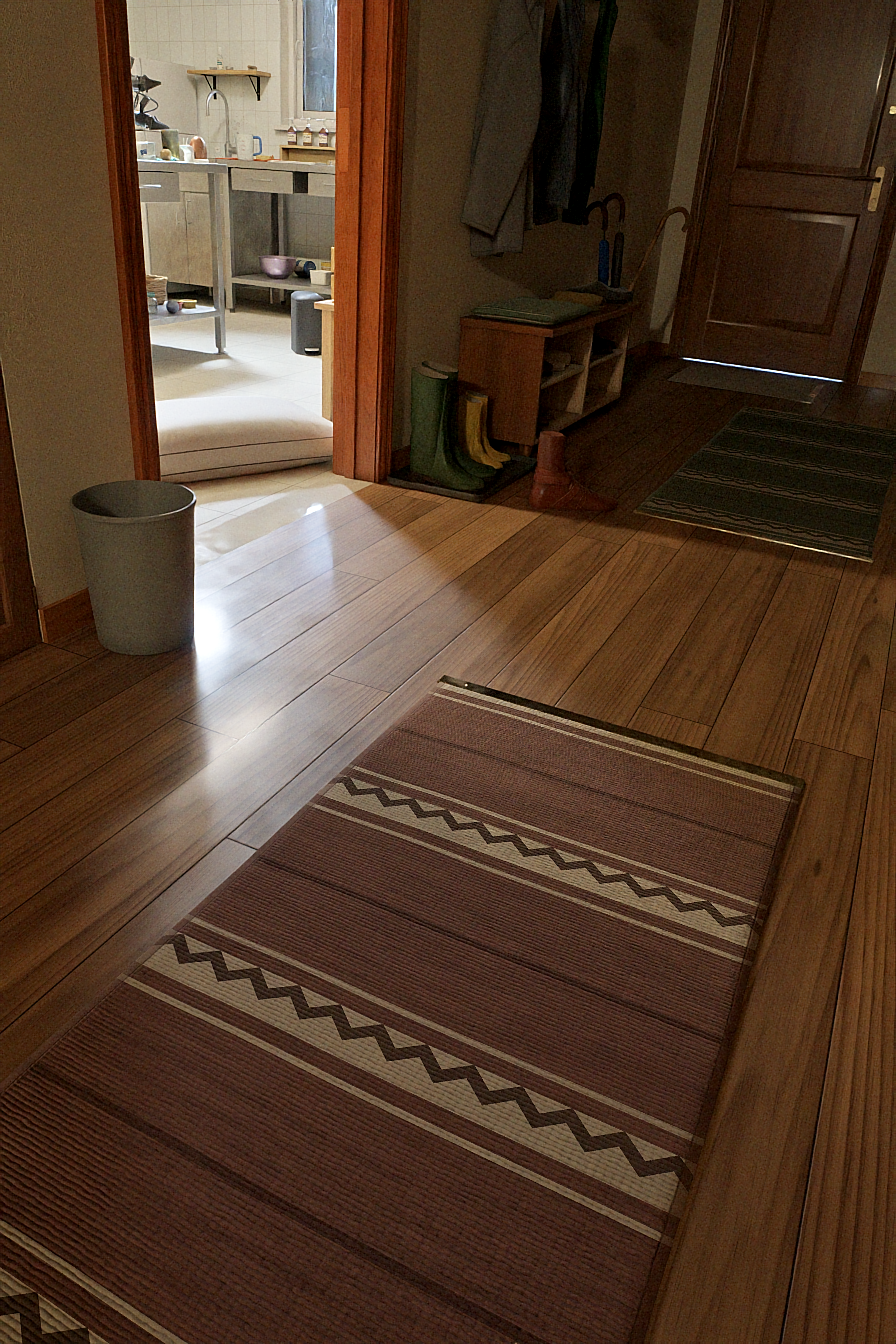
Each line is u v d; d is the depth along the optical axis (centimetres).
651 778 160.6
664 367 525.2
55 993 112.5
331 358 351.2
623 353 406.5
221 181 576.9
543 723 174.5
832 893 137.6
